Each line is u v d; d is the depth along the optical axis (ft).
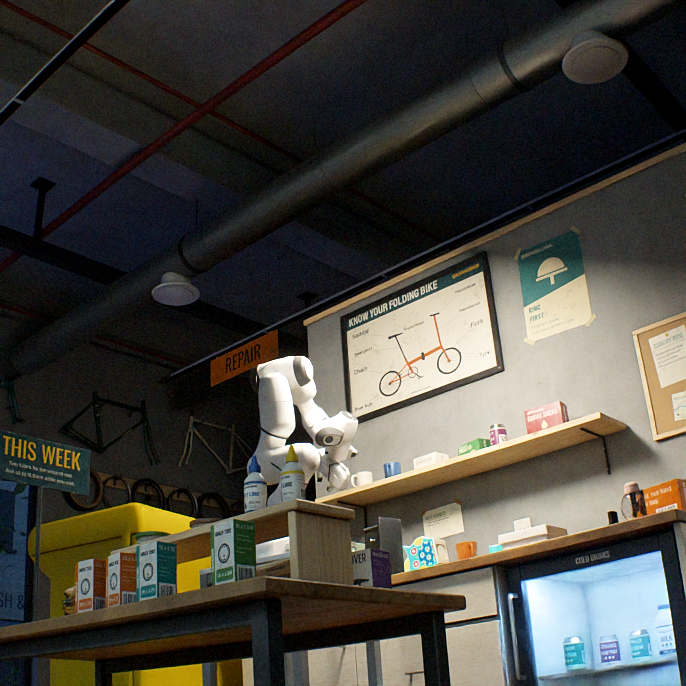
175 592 4.974
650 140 19.593
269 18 15.535
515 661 8.597
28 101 15.422
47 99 15.459
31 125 16.055
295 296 25.636
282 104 17.807
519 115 18.585
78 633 5.167
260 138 16.774
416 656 9.391
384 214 21.925
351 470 13.453
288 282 24.833
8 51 15.071
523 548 8.816
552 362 11.537
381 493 12.458
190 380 29.073
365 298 14.234
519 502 11.309
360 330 14.076
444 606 4.989
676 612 7.762
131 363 27.418
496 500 11.557
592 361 11.127
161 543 5.017
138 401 27.144
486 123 18.791
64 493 23.821
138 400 27.157
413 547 10.140
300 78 17.113
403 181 20.653
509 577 9.089
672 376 10.267
